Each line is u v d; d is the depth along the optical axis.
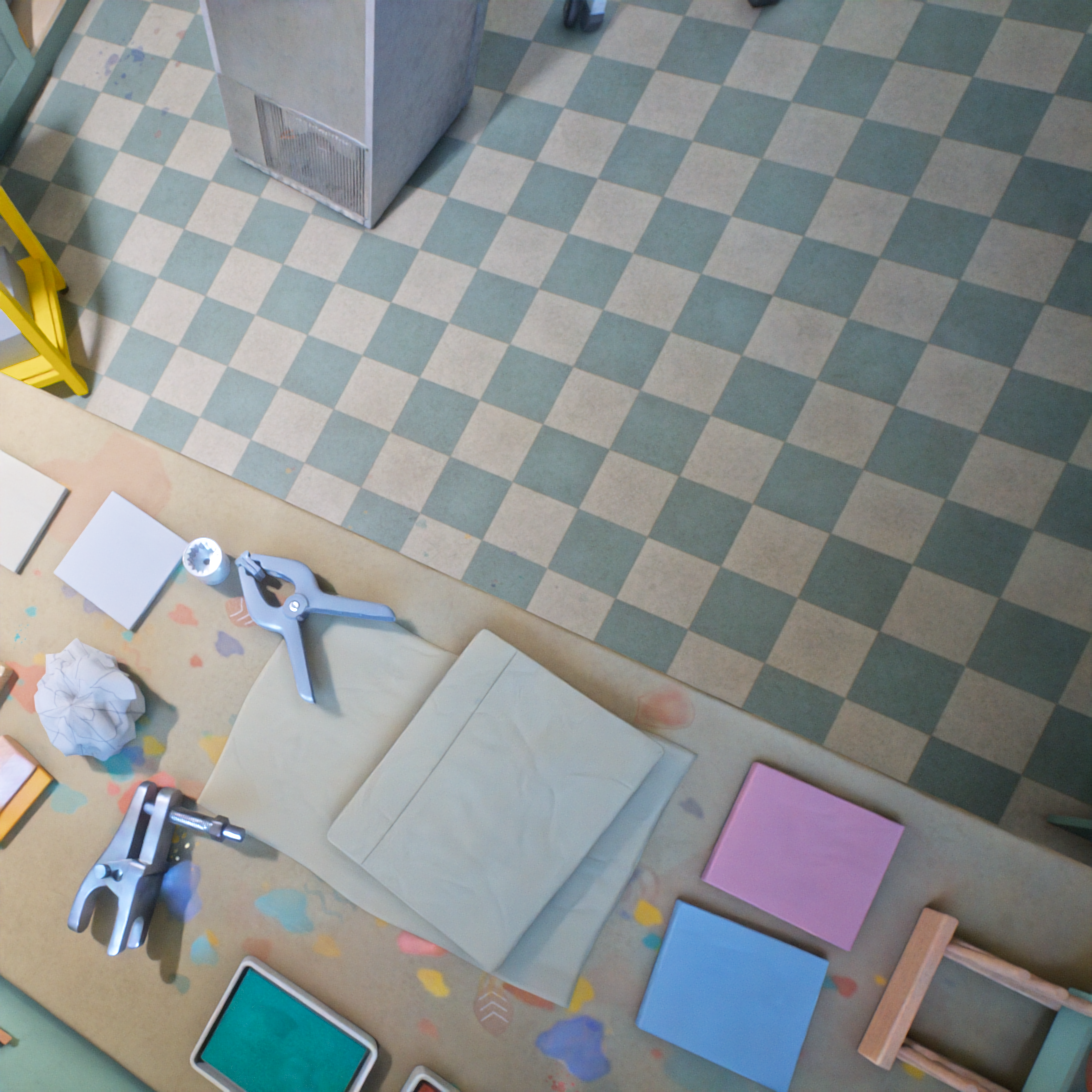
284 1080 0.585
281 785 0.635
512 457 1.499
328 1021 0.587
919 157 1.413
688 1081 0.536
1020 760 1.231
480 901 0.559
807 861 0.532
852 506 1.346
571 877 0.573
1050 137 1.367
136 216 1.796
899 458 1.341
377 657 0.633
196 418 1.674
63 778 0.682
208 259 1.732
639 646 1.390
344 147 1.447
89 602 0.704
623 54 1.580
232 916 0.628
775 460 1.387
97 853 0.663
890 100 1.442
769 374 1.413
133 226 1.794
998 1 1.425
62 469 0.733
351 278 1.642
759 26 1.523
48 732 0.637
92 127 1.869
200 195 1.764
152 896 0.626
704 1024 0.531
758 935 0.532
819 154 1.456
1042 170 1.362
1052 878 0.507
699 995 0.534
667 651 1.378
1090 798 1.202
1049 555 1.266
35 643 0.710
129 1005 0.636
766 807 0.543
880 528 1.330
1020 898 0.509
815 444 1.376
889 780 0.537
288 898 0.620
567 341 1.511
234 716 0.654
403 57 1.283
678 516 1.410
